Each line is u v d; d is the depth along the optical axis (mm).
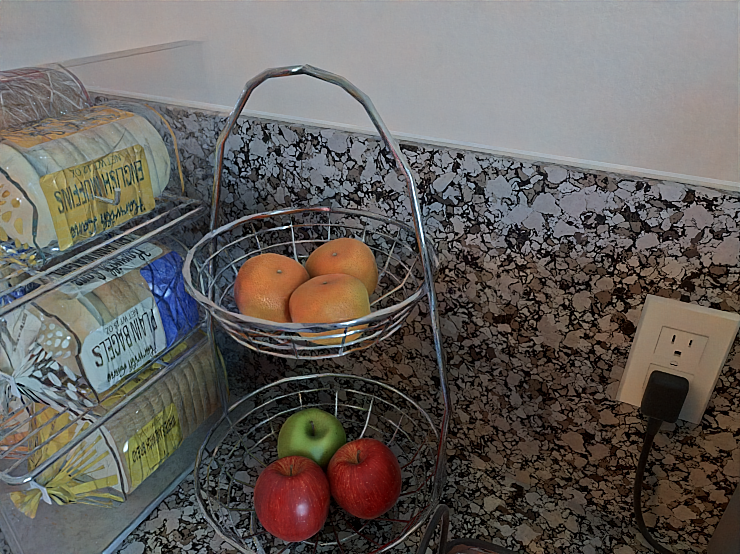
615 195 448
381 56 502
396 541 466
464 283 548
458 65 476
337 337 404
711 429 501
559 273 499
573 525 588
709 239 431
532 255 503
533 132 473
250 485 580
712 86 403
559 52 437
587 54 429
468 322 567
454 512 599
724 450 505
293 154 570
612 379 523
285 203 604
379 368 652
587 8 415
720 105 406
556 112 458
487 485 630
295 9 519
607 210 456
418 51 485
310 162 565
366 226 515
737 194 415
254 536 528
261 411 726
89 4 626
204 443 556
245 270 433
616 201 449
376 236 570
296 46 535
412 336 608
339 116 548
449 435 650
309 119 564
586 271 487
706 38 392
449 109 496
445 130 507
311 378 714
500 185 487
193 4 565
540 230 489
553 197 471
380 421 693
